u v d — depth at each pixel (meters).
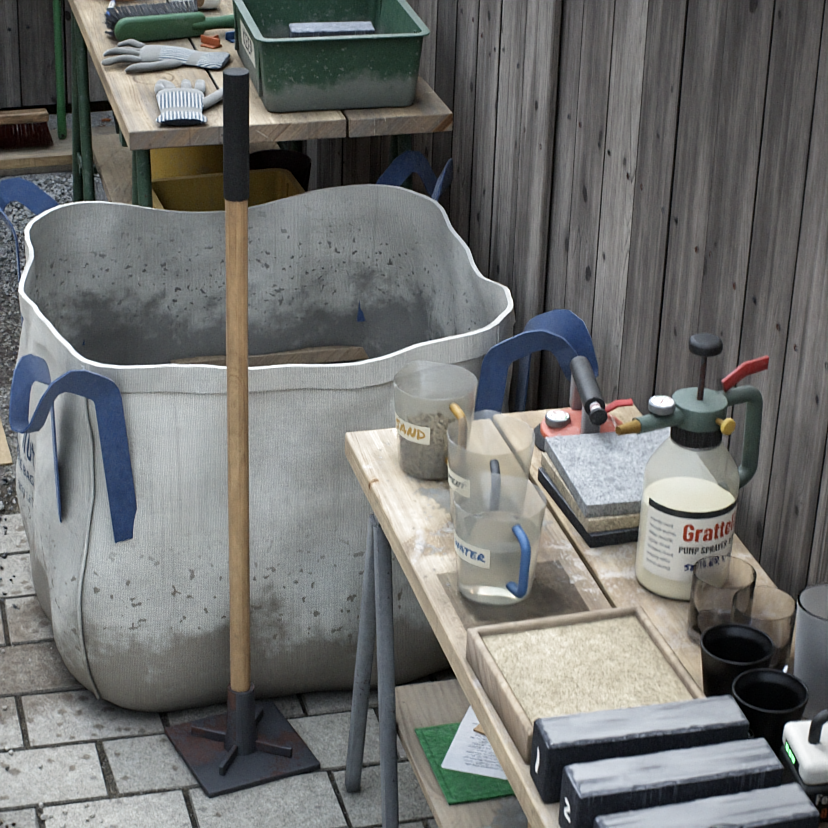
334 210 3.985
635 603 2.689
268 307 4.065
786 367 2.718
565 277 3.571
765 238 2.746
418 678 3.637
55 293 3.896
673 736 2.302
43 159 5.810
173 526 3.338
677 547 2.657
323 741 3.481
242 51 4.113
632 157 3.199
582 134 3.411
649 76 3.092
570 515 2.866
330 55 3.842
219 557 3.375
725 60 2.812
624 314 3.302
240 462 3.181
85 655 3.444
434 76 4.256
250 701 3.384
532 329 3.442
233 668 3.358
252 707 3.394
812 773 2.248
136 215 3.888
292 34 4.072
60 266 3.878
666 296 3.117
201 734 3.455
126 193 4.874
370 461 3.012
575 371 3.068
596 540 2.807
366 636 3.134
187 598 3.403
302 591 3.436
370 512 3.426
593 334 3.454
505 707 2.425
